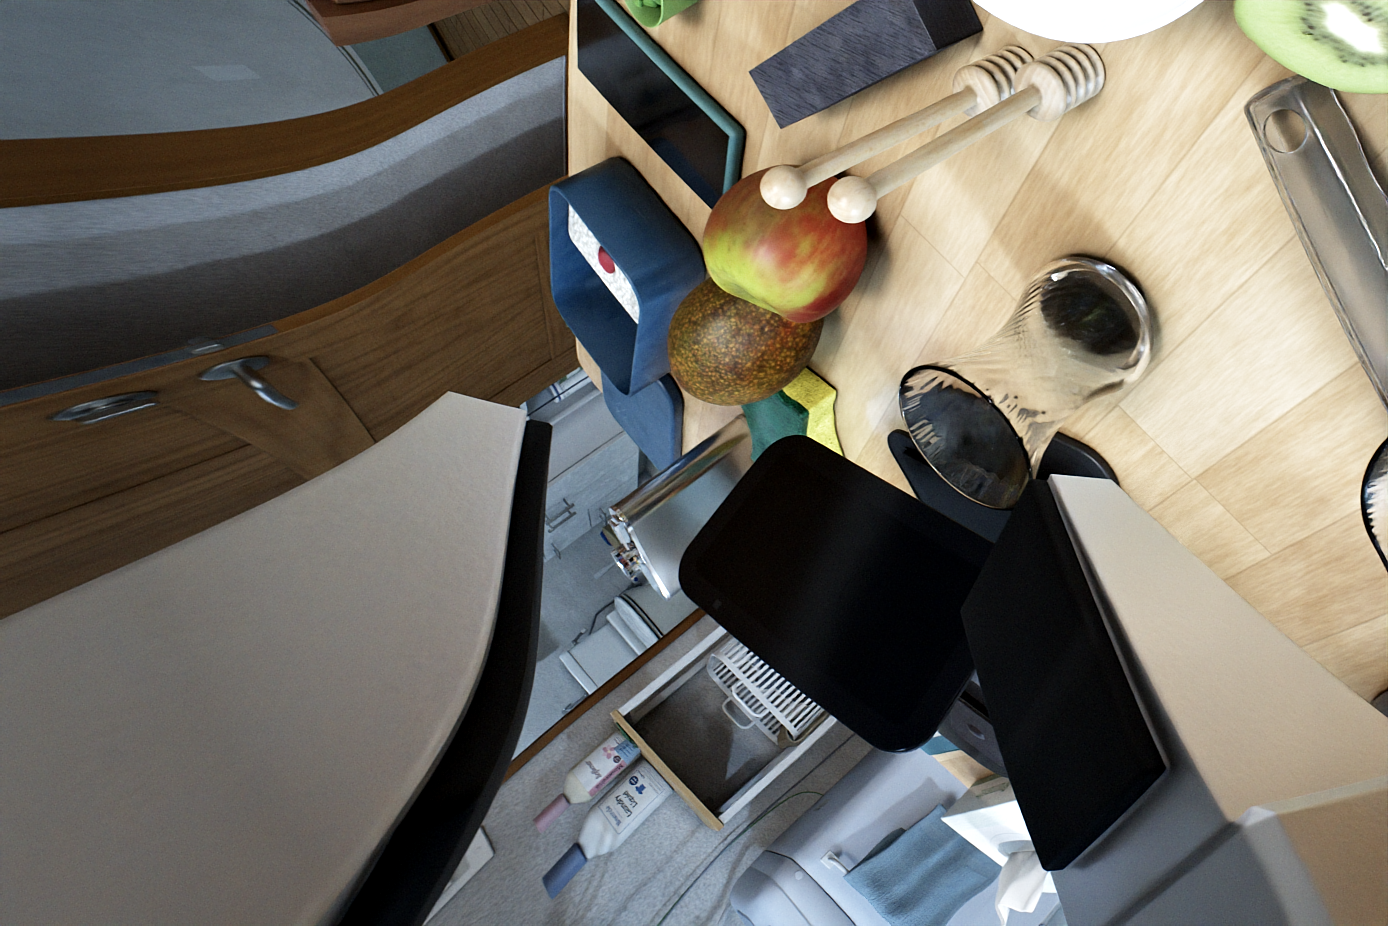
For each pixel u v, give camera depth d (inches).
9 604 65.25
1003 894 21.93
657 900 70.56
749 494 14.76
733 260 14.38
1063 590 2.57
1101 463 15.16
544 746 72.85
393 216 72.80
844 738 87.23
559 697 132.92
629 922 69.54
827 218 14.76
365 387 67.24
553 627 140.01
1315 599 13.68
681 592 135.44
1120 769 2.13
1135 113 11.38
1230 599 2.70
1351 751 2.22
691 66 17.47
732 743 81.62
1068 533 2.76
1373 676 13.73
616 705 78.31
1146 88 11.09
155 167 57.79
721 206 14.77
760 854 72.04
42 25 97.99
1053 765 2.40
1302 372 11.72
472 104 73.57
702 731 80.97
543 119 84.21
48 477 57.94
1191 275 12.09
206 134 59.86
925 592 12.76
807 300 14.72
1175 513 14.77
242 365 56.91
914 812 65.64
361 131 64.08
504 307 79.49
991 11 8.74
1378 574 12.60
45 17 98.60
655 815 73.53
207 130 60.05
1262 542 13.79
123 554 66.26
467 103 72.85
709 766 78.81
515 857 69.29
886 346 17.94
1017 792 2.52
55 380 53.73
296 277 68.46
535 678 132.93
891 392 18.70
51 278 60.15
